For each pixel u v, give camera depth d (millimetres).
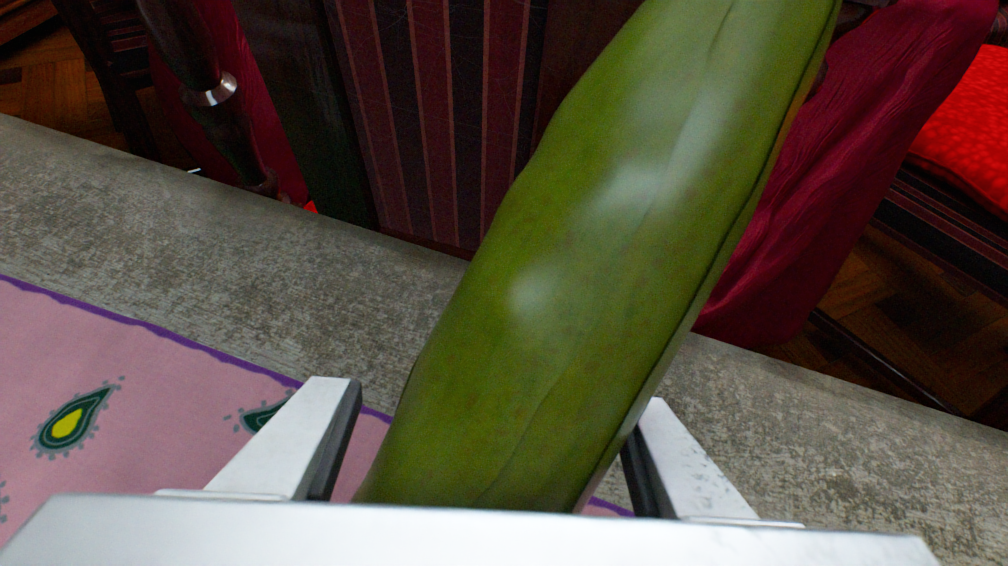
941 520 259
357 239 331
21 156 350
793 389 294
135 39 962
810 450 274
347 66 361
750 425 279
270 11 331
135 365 268
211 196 343
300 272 313
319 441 79
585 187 72
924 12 547
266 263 315
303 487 73
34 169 344
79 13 889
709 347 305
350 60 355
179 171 353
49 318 283
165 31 369
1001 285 818
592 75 78
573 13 278
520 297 72
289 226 333
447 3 300
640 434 89
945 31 549
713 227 72
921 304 1312
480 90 345
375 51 342
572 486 76
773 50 71
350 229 336
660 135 70
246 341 285
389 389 275
